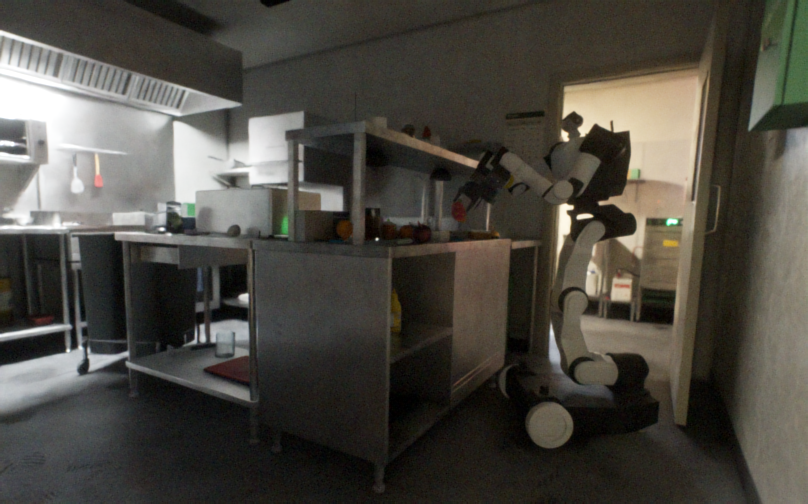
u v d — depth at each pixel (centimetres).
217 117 479.1
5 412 219.1
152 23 315.4
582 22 301.6
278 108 450.6
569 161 196.8
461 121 352.2
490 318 239.6
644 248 450.4
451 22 349.0
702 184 204.6
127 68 303.3
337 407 161.6
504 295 258.4
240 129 481.7
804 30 109.3
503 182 193.1
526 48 321.8
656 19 280.2
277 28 368.6
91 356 308.3
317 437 168.1
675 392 229.5
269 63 451.0
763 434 147.4
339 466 176.1
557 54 311.5
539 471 175.5
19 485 160.4
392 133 162.1
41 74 333.6
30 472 168.4
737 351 201.4
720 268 274.6
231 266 508.9
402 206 386.6
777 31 117.7
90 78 357.7
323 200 421.5
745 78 252.6
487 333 237.2
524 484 166.4
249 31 375.6
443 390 200.8
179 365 233.0
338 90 410.5
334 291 157.4
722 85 266.4
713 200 273.4
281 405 176.6
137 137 408.2
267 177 375.8
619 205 508.7
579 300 204.8
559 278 213.8
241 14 345.0
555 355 334.9
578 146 193.9
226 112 488.3
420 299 202.8
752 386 167.6
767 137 181.0
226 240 184.8
